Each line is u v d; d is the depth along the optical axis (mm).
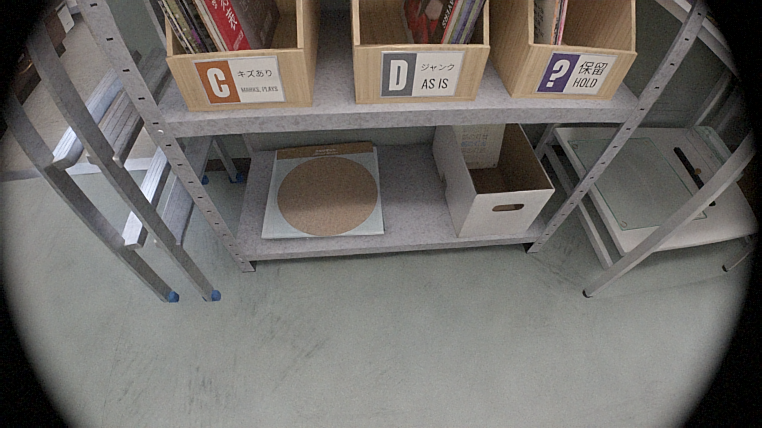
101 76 1584
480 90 585
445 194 1013
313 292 930
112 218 1058
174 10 414
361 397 773
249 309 895
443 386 791
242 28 513
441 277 966
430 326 881
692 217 594
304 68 488
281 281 947
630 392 769
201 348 826
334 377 799
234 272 960
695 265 993
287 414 744
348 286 943
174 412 729
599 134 1041
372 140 1143
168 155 573
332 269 974
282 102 534
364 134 1118
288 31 685
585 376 800
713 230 818
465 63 505
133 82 451
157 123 514
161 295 839
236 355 821
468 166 1068
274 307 901
